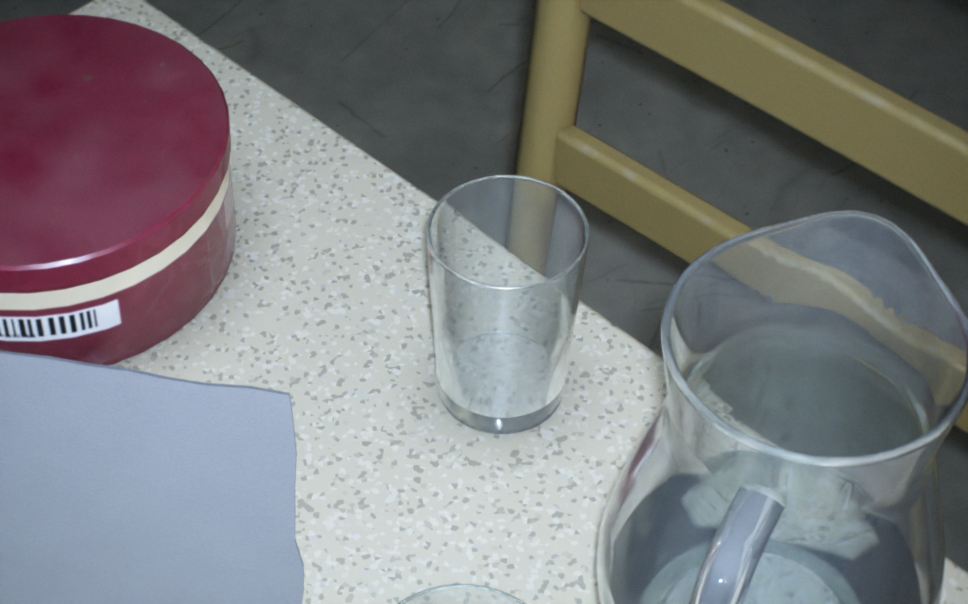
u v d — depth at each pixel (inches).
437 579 33.21
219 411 25.33
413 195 39.72
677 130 85.18
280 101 41.74
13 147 36.34
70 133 36.59
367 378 36.34
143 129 36.65
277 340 37.00
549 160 47.99
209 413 25.40
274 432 25.41
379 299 37.73
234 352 36.80
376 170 40.23
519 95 86.80
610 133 85.05
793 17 90.71
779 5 91.34
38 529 28.08
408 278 38.11
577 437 35.34
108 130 36.64
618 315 77.60
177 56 38.13
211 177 35.80
